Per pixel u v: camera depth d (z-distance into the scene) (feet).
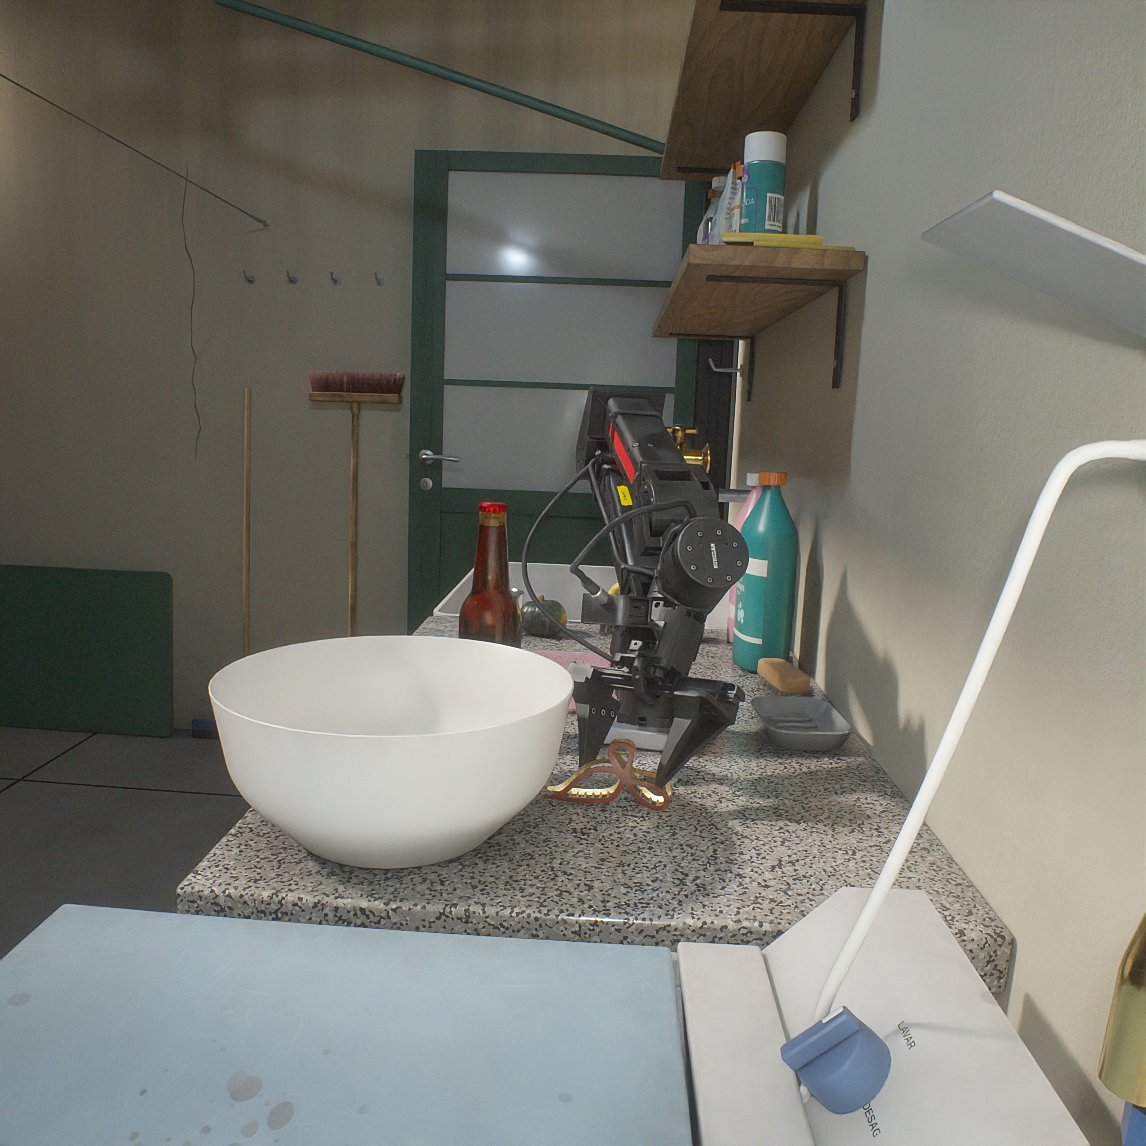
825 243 4.086
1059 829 1.788
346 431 10.524
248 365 10.457
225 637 10.978
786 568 3.887
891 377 3.041
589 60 9.772
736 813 2.523
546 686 2.518
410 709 2.726
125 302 10.408
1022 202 0.969
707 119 4.921
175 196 10.196
